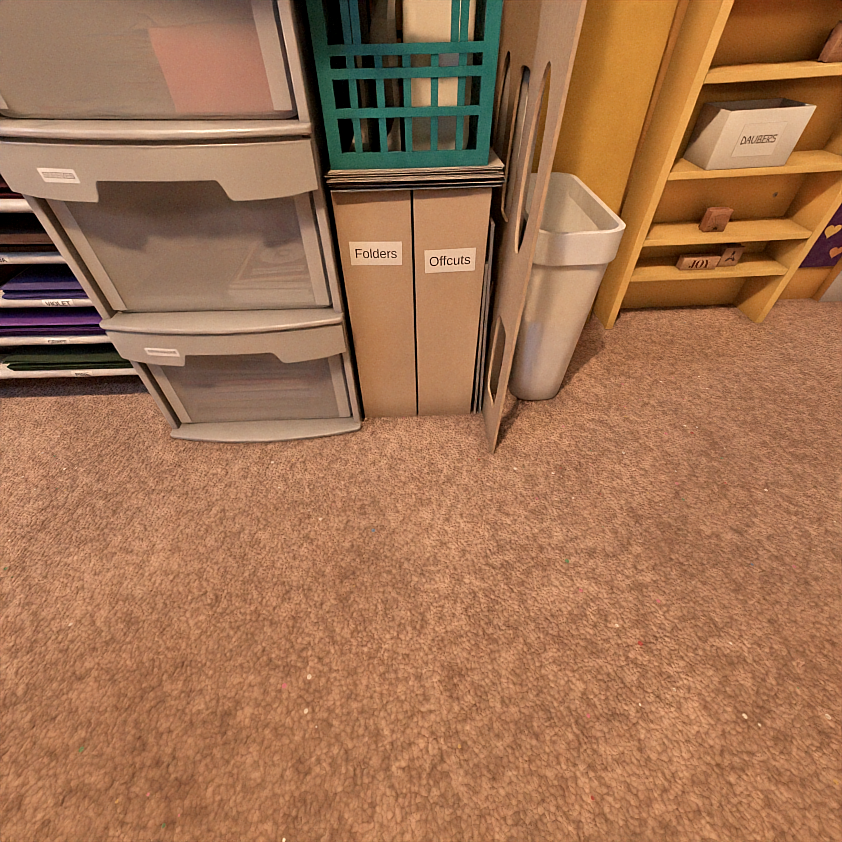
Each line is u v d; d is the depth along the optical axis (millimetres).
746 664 459
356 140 453
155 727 428
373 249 531
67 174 428
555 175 725
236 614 503
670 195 821
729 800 385
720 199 831
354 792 390
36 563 556
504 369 570
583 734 417
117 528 589
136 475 656
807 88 718
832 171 764
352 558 550
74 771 406
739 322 935
